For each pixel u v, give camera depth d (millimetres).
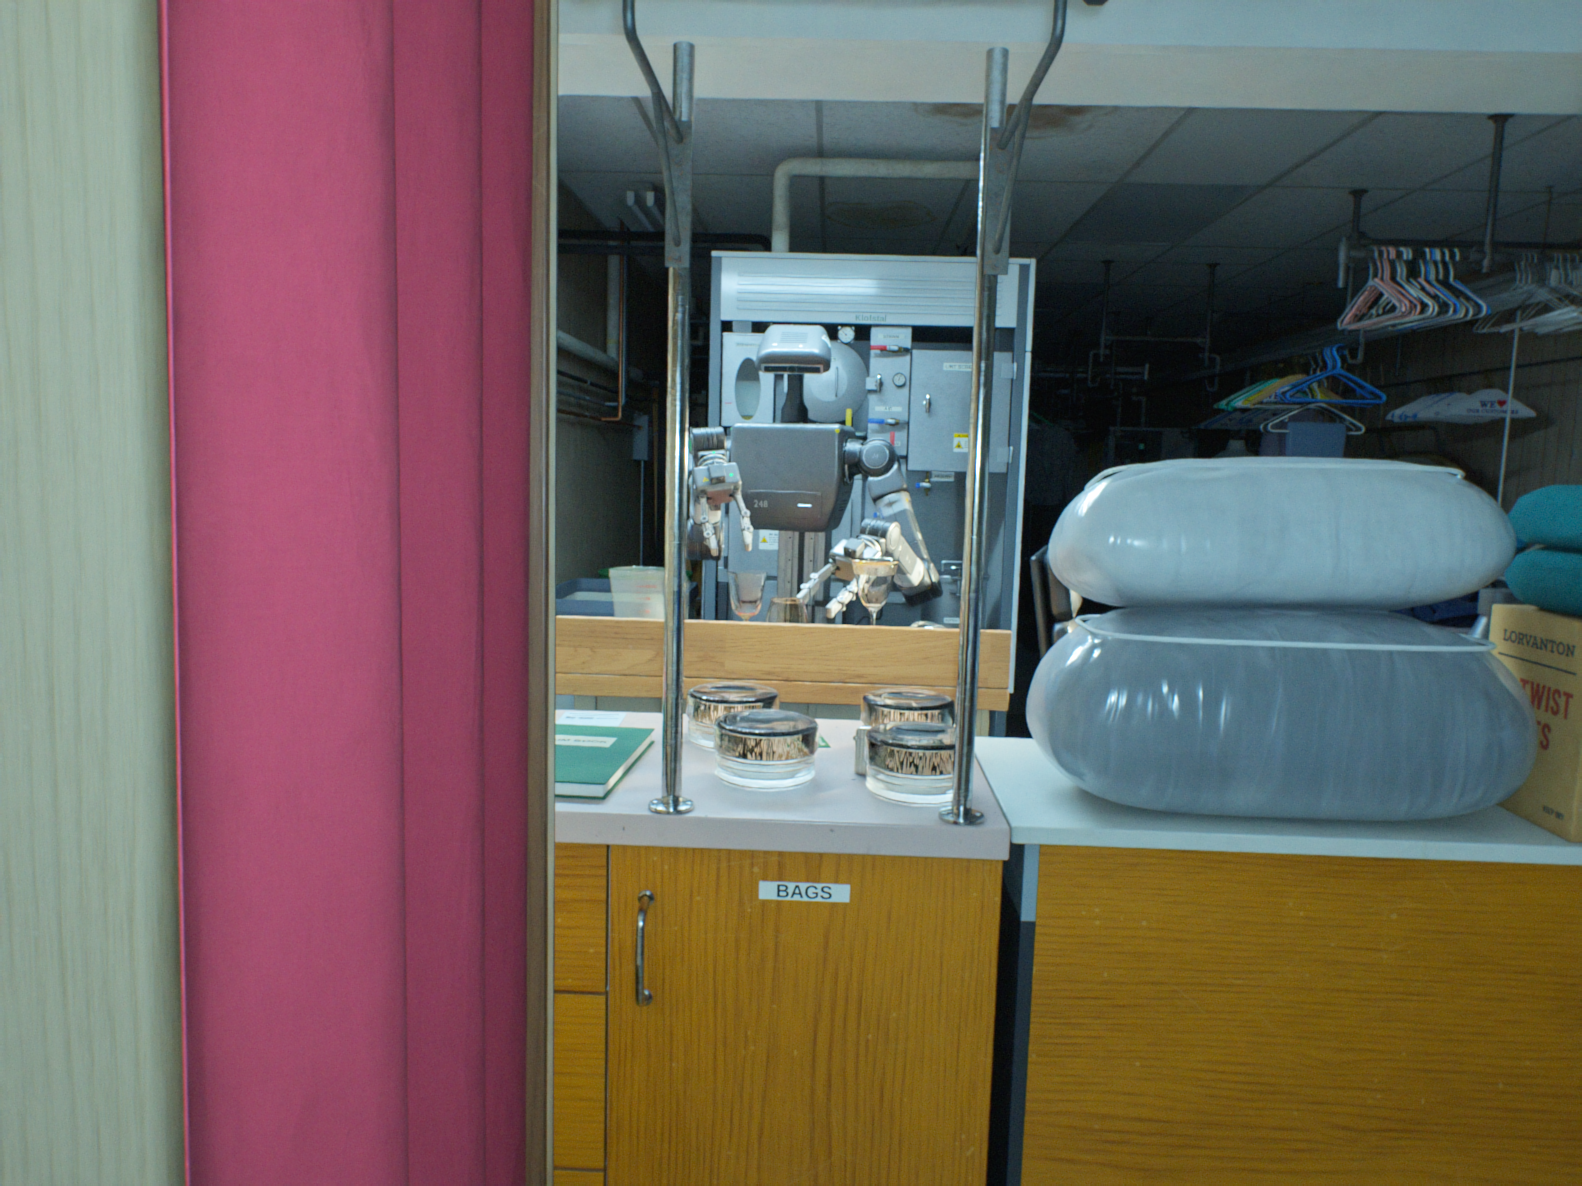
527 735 827
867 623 4927
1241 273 6437
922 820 1310
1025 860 1324
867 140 4038
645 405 7138
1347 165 4184
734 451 2751
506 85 740
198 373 449
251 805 481
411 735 639
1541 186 4393
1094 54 1908
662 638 1926
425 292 614
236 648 472
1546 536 1361
